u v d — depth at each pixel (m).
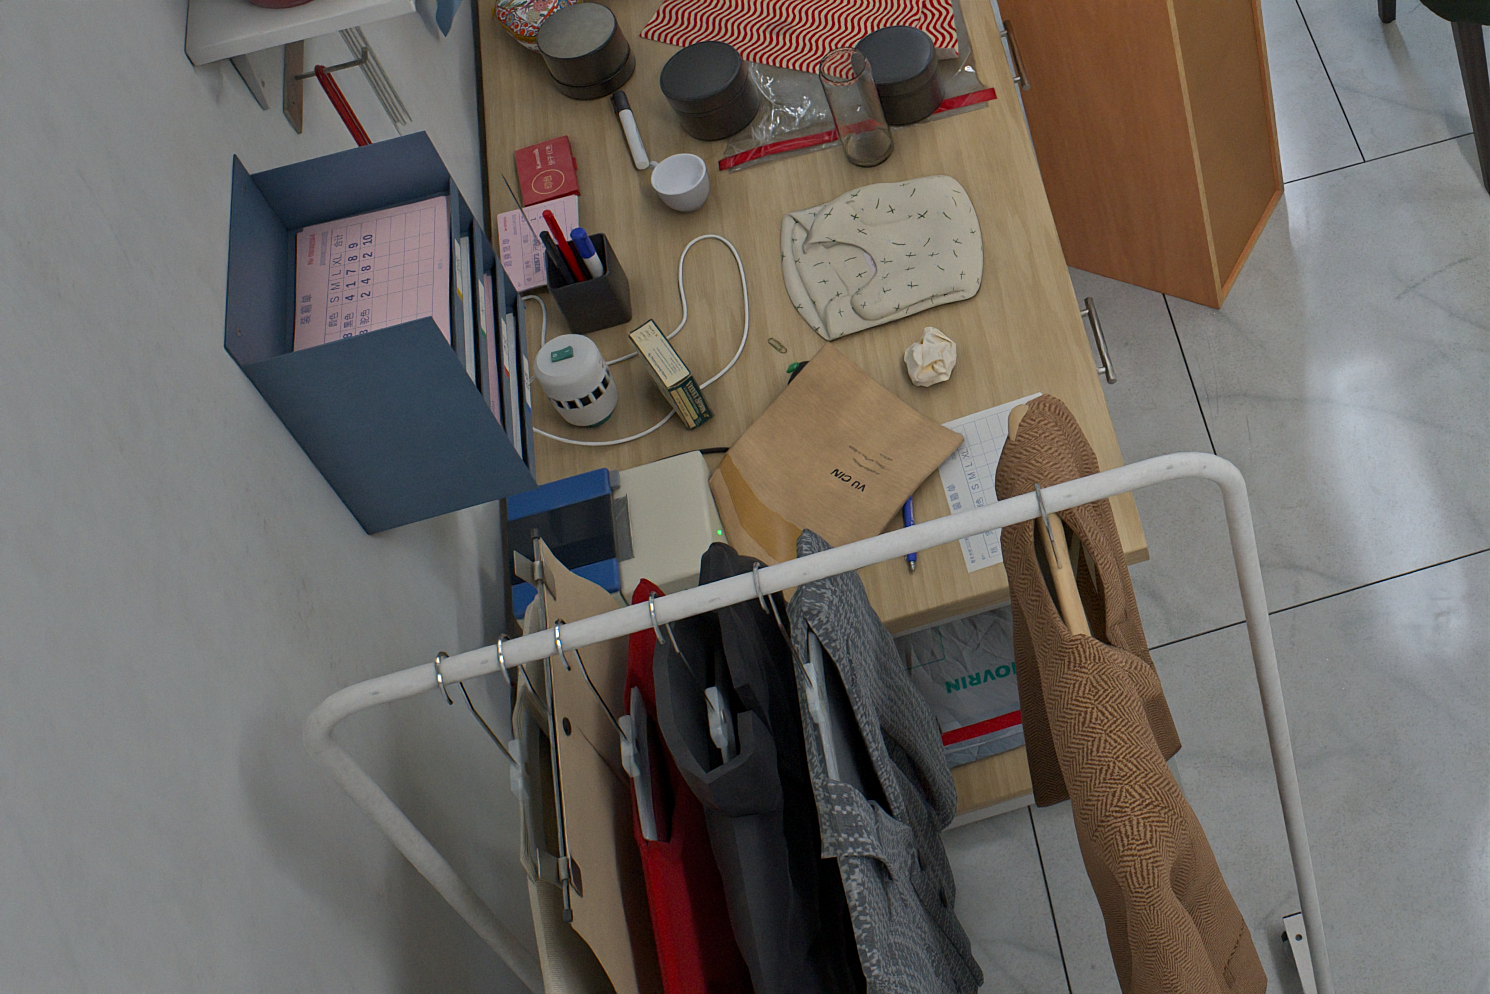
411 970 1.898
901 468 2.515
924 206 2.763
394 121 2.474
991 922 2.942
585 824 1.625
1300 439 3.413
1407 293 3.585
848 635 1.818
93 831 1.412
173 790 1.540
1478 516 3.297
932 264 2.694
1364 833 2.983
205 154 1.940
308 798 1.776
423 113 2.727
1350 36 3.981
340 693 1.527
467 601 2.353
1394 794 3.016
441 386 1.970
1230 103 3.413
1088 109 3.314
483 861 2.170
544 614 1.675
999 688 2.936
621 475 2.388
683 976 1.610
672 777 1.739
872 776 1.940
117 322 1.660
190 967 1.493
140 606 1.568
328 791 1.822
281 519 1.883
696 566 2.304
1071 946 2.911
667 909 1.618
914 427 2.560
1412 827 2.983
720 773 1.588
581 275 2.691
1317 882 2.943
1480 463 3.358
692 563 2.307
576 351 2.532
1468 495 3.322
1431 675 3.130
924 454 2.526
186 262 1.828
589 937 1.562
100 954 1.378
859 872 1.619
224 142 1.996
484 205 2.911
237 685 1.698
